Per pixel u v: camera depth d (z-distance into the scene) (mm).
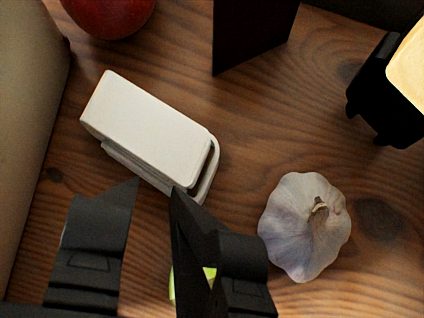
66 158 247
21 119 208
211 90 265
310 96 267
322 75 272
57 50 236
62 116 254
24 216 228
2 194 201
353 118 265
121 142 219
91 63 265
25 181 222
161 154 216
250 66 271
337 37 281
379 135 249
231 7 207
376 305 233
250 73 270
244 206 245
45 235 234
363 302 233
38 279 227
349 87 233
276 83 269
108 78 232
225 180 249
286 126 261
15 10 187
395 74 173
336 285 235
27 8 197
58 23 272
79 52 267
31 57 208
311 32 281
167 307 227
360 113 241
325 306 232
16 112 202
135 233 237
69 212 101
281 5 231
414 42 154
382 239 244
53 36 229
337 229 203
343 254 240
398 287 237
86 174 245
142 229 238
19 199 219
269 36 257
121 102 226
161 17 278
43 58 221
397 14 302
